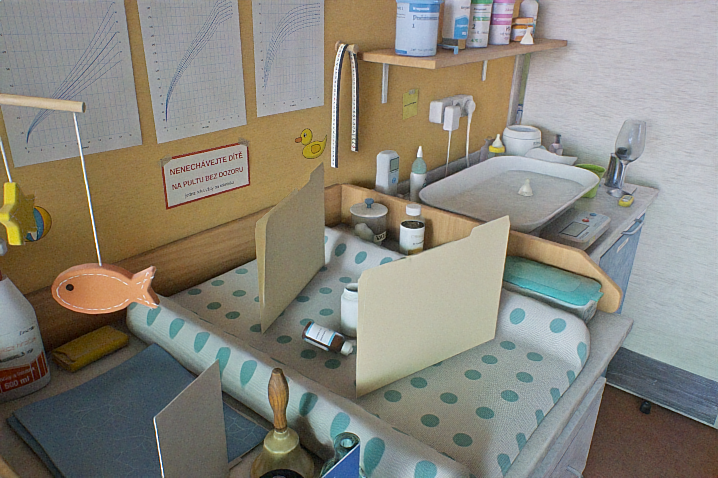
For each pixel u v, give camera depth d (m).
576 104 2.062
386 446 0.695
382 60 1.356
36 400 0.853
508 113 2.186
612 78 1.961
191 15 1.020
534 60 2.107
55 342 0.965
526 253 1.189
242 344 0.895
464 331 0.927
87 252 0.990
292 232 1.012
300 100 1.291
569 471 1.089
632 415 2.175
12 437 0.785
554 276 1.105
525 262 1.160
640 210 1.679
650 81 1.892
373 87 1.491
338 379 0.874
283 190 1.330
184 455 0.583
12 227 0.538
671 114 1.883
